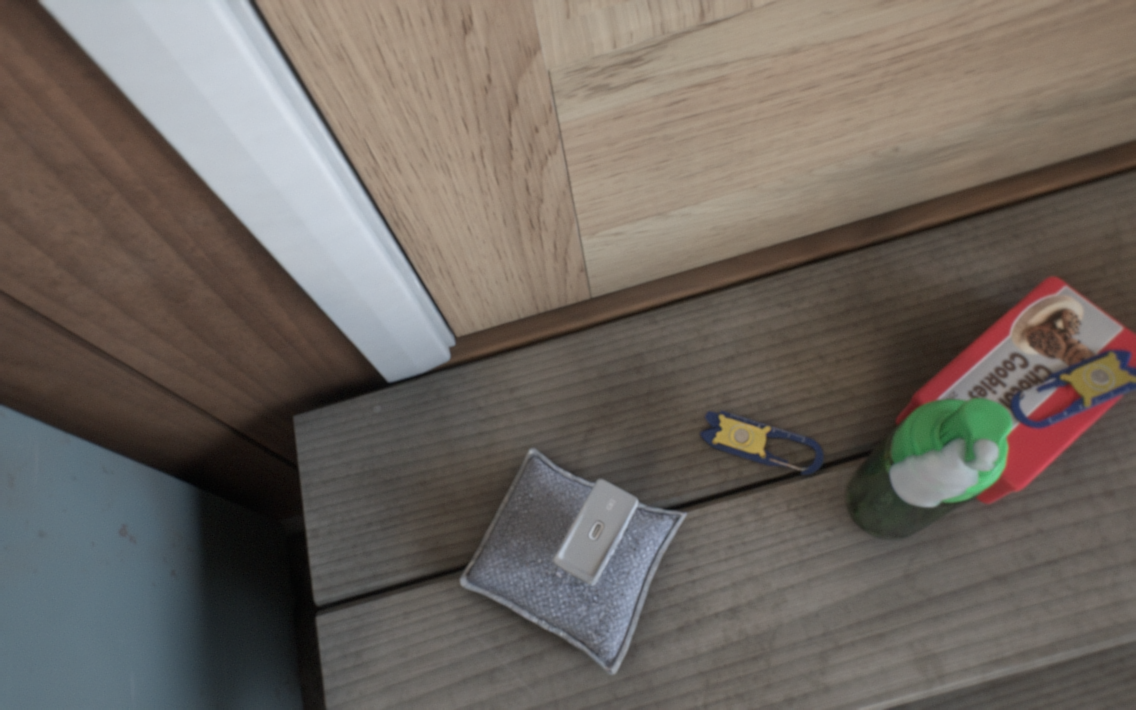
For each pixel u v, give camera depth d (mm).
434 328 537
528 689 474
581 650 479
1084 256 535
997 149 520
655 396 538
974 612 457
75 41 283
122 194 357
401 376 567
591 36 349
